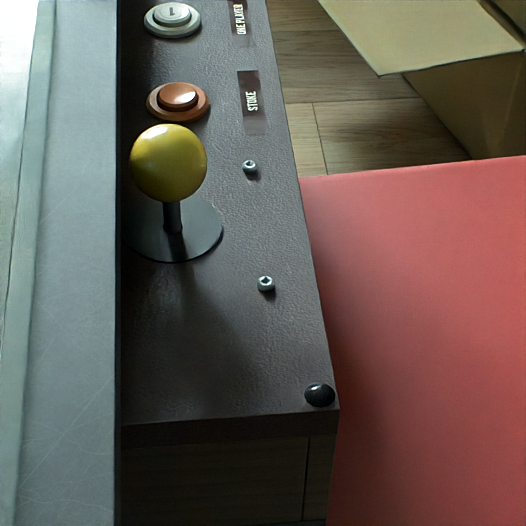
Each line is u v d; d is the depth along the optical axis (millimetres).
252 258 462
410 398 570
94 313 365
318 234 661
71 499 312
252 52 574
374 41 1212
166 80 555
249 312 439
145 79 555
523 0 1640
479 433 555
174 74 559
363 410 564
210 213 480
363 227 666
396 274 637
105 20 496
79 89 457
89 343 355
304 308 441
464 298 624
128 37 583
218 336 429
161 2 609
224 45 579
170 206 459
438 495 527
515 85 1265
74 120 442
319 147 1427
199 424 402
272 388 411
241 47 578
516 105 1291
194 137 438
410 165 1403
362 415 562
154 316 436
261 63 567
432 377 581
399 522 516
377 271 638
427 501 525
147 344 426
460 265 643
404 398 570
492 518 519
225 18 598
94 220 398
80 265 381
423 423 559
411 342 599
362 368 585
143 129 525
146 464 419
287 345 426
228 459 423
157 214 479
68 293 371
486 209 680
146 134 435
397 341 599
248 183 497
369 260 645
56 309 366
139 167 432
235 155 512
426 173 704
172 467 423
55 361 349
